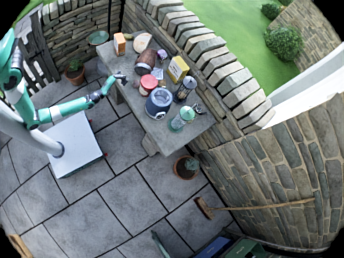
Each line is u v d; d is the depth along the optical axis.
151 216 1.646
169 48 1.215
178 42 1.093
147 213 1.644
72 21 1.139
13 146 1.337
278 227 1.161
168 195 1.751
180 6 1.082
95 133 1.708
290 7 2.210
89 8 1.110
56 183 1.452
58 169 1.242
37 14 0.634
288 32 2.411
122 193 1.631
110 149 1.708
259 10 3.738
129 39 1.195
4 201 1.070
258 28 3.171
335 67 0.966
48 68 1.377
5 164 1.230
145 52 1.058
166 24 1.077
